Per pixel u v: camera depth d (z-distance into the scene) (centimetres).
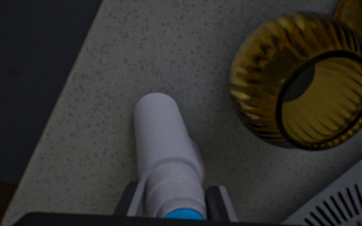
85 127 23.8
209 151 26.5
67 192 25.7
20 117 49.9
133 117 24.2
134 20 21.5
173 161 16.5
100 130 24.1
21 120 50.1
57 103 22.9
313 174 29.5
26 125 50.6
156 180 15.4
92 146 24.5
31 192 25.1
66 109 23.0
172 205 13.9
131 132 24.6
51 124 23.3
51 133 23.5
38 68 47.5
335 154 29.0
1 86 47.6
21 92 48.5
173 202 14.1
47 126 23.4
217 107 25.1
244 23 22.8
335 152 28.9
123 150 25.1
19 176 53.8
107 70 22.4
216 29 22.7
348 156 29.3
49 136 23.6
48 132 23.5
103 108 23.5
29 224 9.5
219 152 26.7
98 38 21.5
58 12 45.1
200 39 22.7
